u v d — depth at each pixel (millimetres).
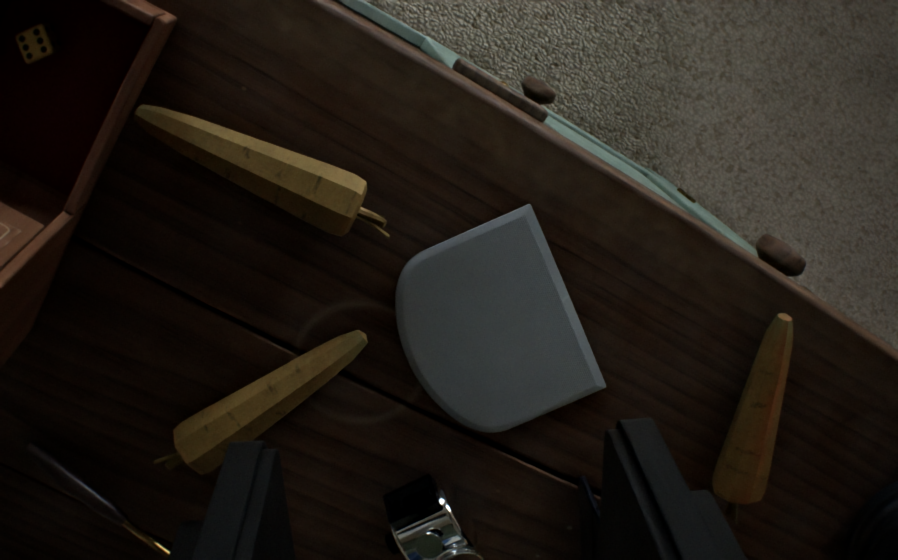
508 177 455
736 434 504
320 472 507
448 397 494
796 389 519
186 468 498
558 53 1306
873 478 552
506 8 1275
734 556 112
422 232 461
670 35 1311
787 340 484
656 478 117
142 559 518
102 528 508
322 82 429
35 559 512
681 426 519
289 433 496
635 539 116
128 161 433
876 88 1370
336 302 470
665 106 1350
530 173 456
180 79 422
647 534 109
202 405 485
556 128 967
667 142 1370
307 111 434
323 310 471
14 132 414
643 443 126
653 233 474
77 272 451
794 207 1430
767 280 491
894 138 1404
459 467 514
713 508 122
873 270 1488
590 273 479
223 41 417
